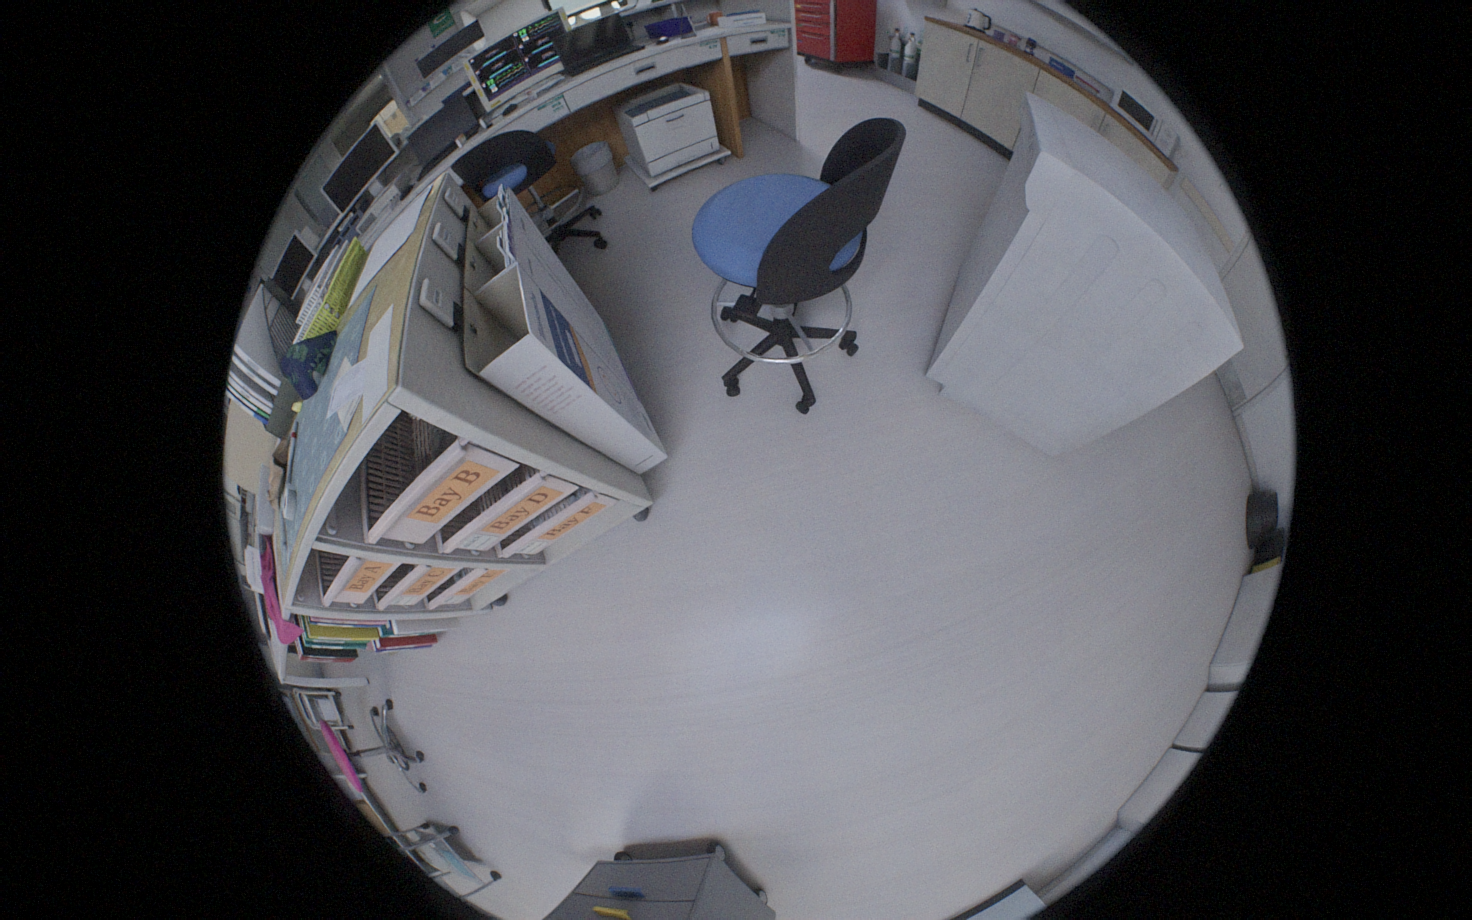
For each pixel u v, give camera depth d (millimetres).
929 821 691
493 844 643
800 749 845
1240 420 800
